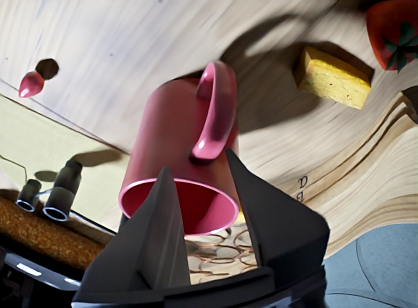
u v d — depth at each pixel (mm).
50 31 219
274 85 214
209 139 149
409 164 164
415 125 136
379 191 203
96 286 74
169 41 207
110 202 389
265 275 57
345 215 238
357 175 199
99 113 273
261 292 51
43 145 328
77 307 68
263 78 212
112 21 204
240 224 376
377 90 184
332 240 290
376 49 130
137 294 66
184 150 169
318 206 233
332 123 225
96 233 493
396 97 171
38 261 416
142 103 254
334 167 243
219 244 436
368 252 242
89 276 79
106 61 230
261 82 215
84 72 242
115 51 222
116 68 233
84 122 286
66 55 233
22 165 374
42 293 1675
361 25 152
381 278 221
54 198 282
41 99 275
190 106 199
